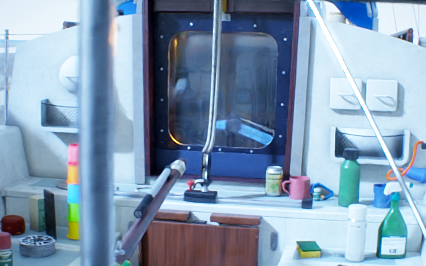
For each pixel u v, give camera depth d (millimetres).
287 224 2449
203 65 2791
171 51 2808
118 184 2809
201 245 2460
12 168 2776
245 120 2785
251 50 2747
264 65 2745
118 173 2842
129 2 3488
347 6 3419
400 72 2584
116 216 2567
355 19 3450
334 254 2340
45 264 2145
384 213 2408
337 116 2649
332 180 2680
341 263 2243
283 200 2591
